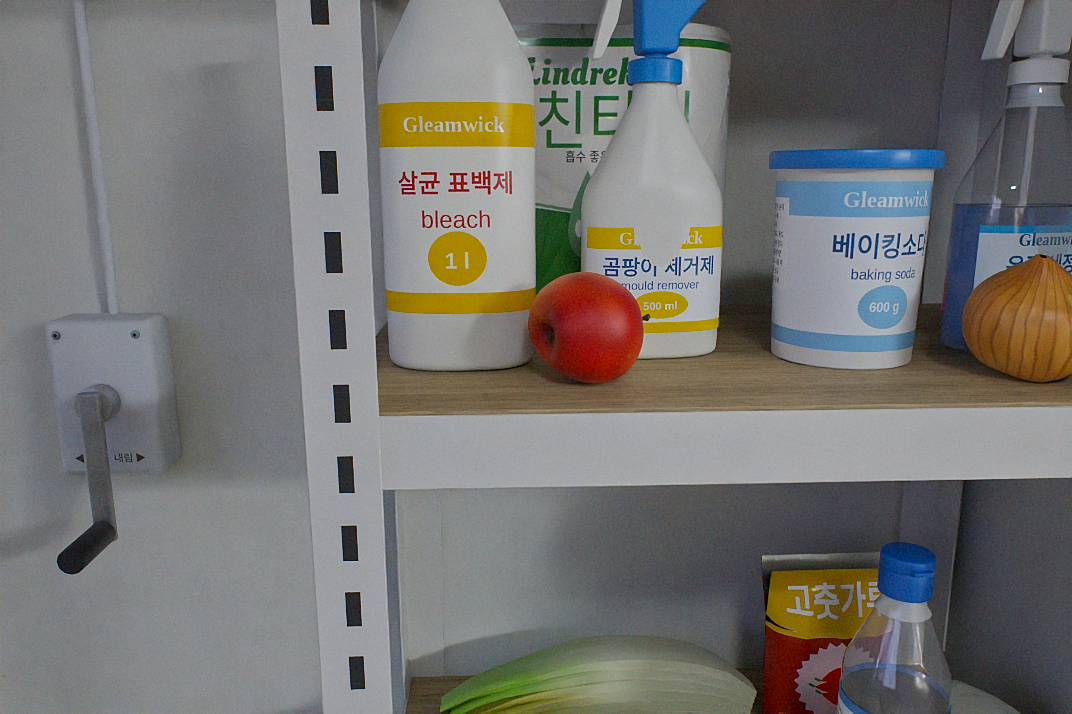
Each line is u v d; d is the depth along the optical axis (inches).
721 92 24.71
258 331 30.29
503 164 19.27
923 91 29.44
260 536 32.01
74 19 27.77
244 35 28.10
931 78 29.35
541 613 33.22
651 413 17.13
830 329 20.29
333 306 16.27
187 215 29.30
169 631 32.71
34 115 28.37
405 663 32.10
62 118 28.43
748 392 18.38
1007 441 17.58
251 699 33.50
